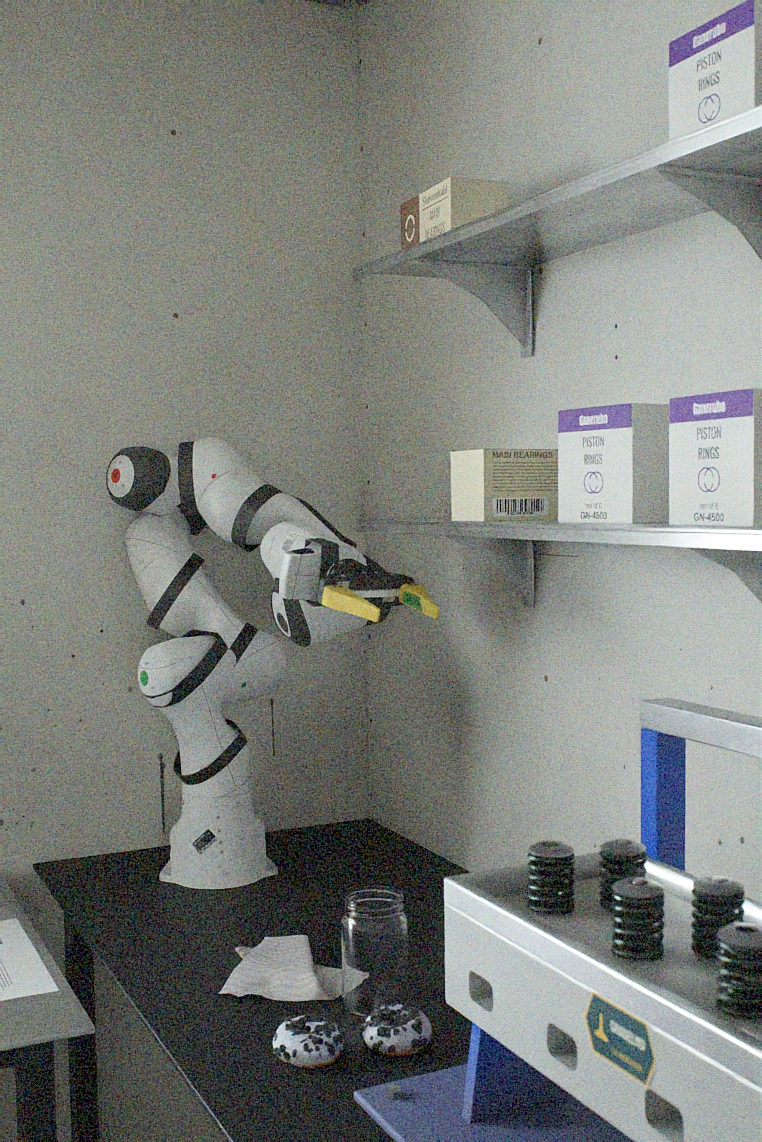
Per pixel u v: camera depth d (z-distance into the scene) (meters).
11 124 2.008
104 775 2.130
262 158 2.197
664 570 1.542
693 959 0.969
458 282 1.735
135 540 2.033
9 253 2.017
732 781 1.446
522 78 1.783
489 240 1.584
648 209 1.420
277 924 1.764
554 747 1.779
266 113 2.196
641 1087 0.866
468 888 1.083
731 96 1.178
